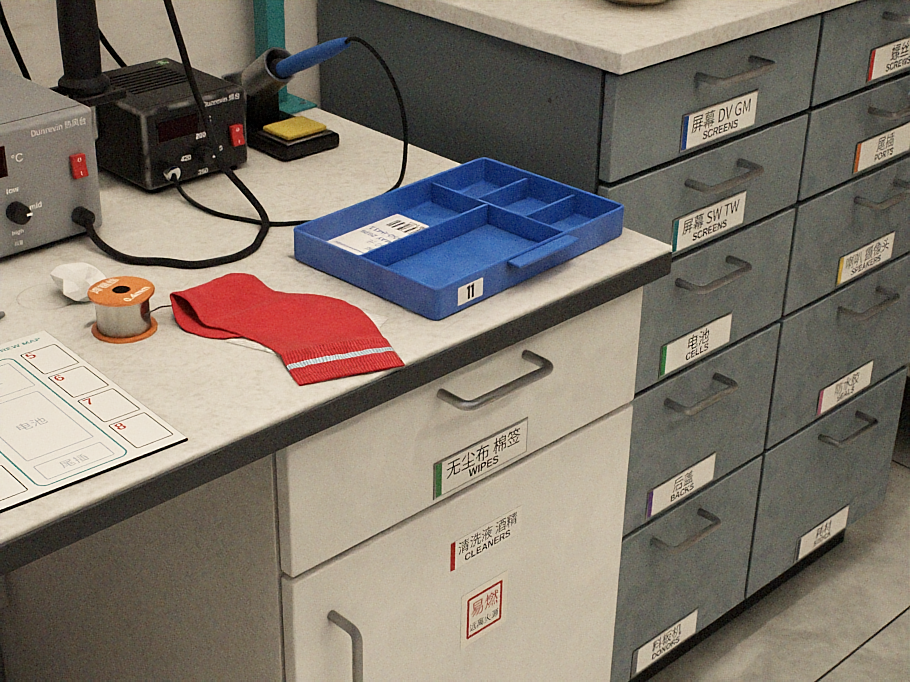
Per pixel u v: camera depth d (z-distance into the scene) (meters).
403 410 1.189
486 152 1.573
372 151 1.542
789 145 1.673
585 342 1.334
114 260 1.293
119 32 1.537
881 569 2.220
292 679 1.217
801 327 1.842
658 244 1.344
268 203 1.413
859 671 2.014
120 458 1.006
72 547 1.457
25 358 1.128
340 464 1.158
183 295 1.180
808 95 1.664
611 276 1.291
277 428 1.062
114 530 1.373
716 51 1.511
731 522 1.891
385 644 1.280
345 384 1.107
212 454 1.026
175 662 1.366
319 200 1.422
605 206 1.361
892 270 1.964
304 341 1.156
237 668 1.279
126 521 1.348
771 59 1.587
